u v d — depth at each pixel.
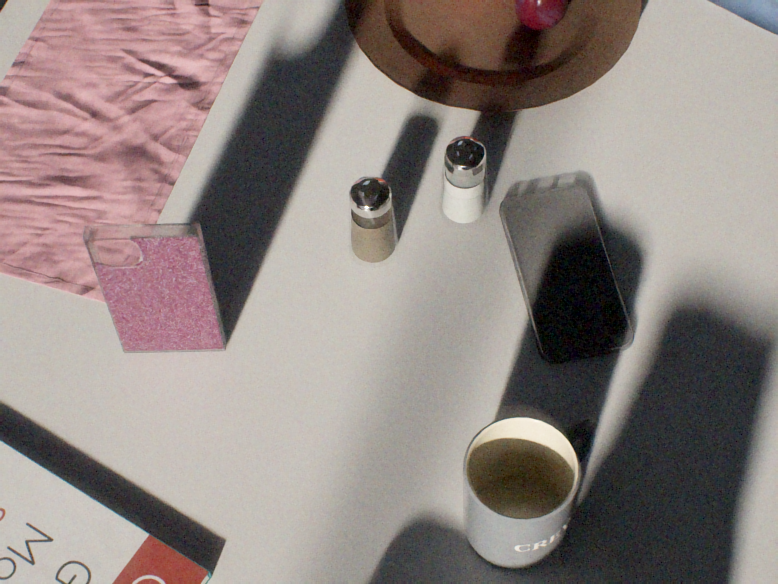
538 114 1.339
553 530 1.070
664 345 1.216
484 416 1.189
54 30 1.407
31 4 1.426
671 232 1.271
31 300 1.257
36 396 1.210
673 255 1.260
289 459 1.175
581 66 1.346
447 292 1.248
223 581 1.125
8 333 1.241
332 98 1.356
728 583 1.112
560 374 1.206
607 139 1.323
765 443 1.169
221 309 1.247
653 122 1.331
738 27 1.384
